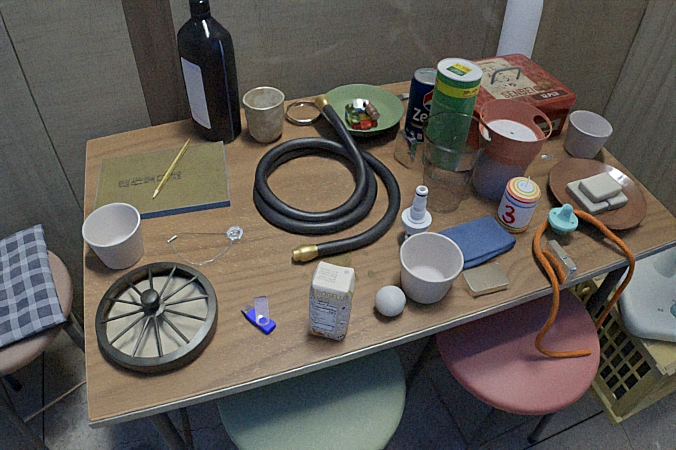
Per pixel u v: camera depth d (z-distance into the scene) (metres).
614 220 0.729
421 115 0.813
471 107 0.716
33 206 0.938
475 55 1.049
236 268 0.664
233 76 0.773
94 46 0.766
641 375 1.151
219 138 0.830
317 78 0.964
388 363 0.749
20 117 0.800
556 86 0.849
